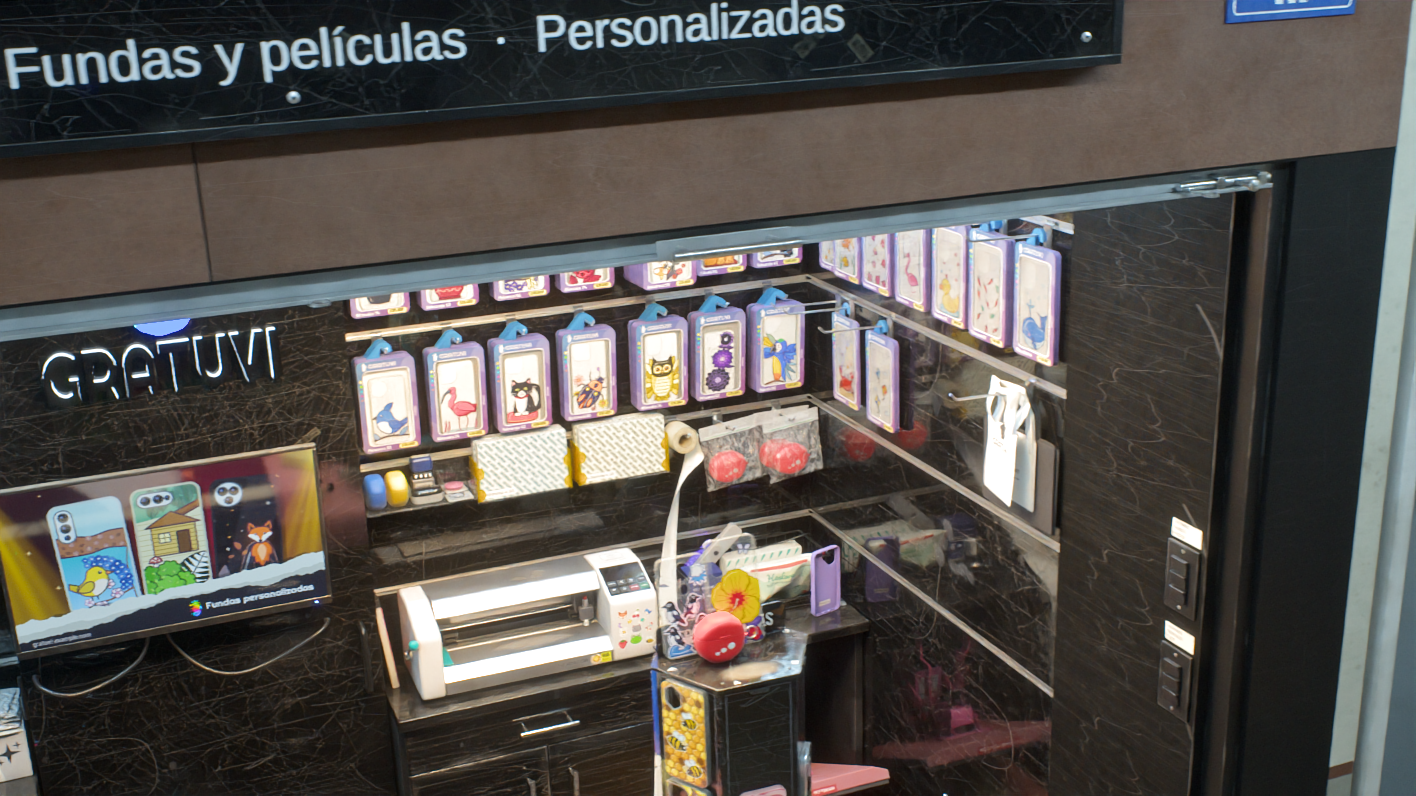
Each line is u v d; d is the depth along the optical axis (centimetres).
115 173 148.5
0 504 268.0
